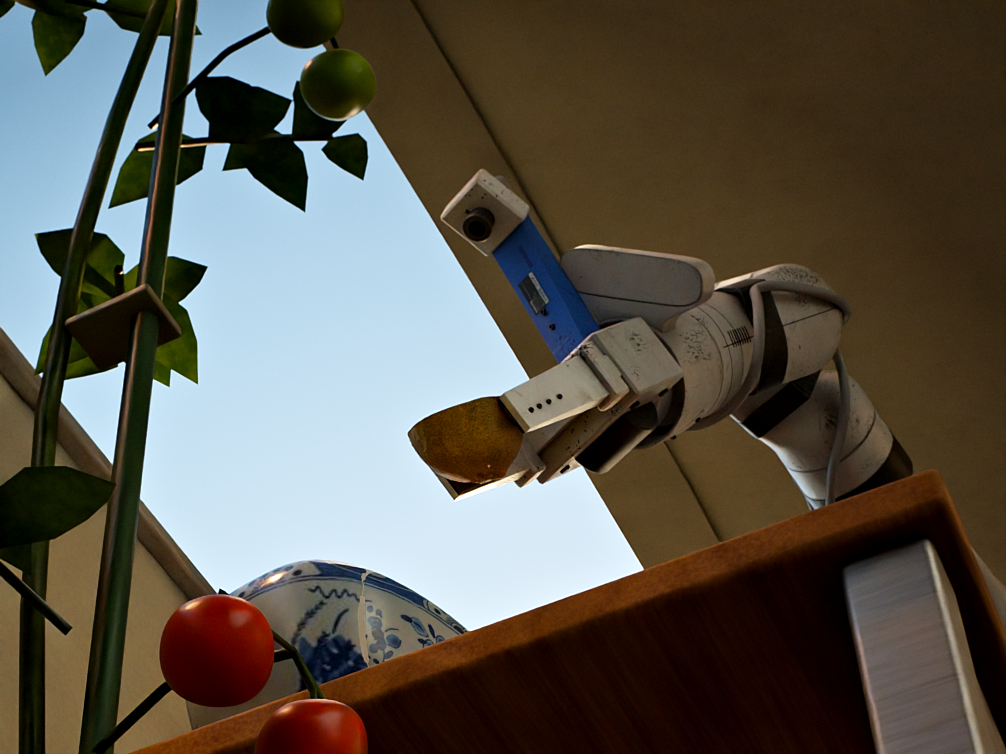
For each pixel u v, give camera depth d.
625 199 2.632
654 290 1.145
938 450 2.951
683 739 0.798
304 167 0.855
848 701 0.782
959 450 2.951
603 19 2.432
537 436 1.135
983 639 0.757
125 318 0.721
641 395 1.103
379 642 0.853
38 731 0.625
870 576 0.716
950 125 2.537
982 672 0.770
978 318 2.770
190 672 0.495
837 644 0.759
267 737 0.515
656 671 0.769
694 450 2.955
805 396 1.300
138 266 0.740
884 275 2.718
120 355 0.733
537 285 1.170
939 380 2.853
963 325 2.779
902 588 0.706
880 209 2.638
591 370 1.087
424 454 1.054
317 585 0.860
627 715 0.788
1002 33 2.432
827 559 0.726
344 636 0.849
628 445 1.133
